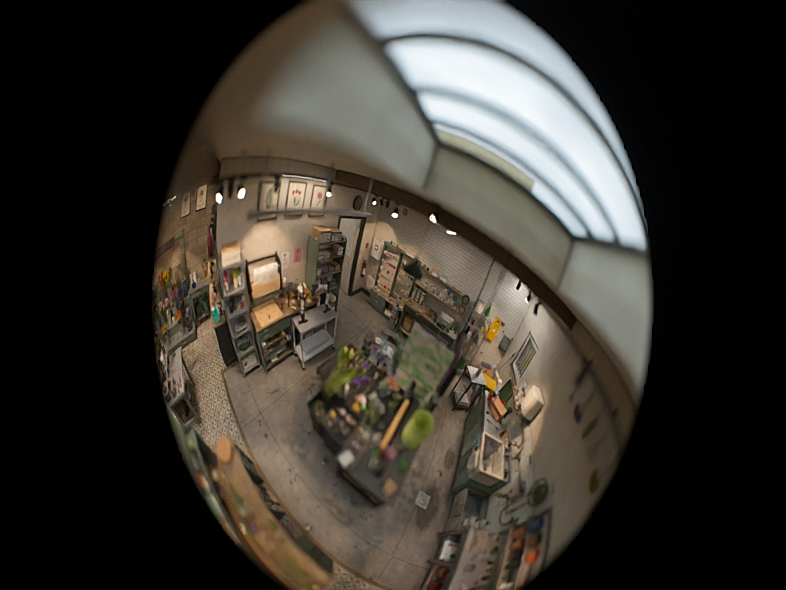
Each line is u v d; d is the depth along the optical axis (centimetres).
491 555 53.3
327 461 182.1
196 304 140.9
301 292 250.9
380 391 226.3
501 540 69.9
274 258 235.7
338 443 162.9
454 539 118.1
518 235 123.9
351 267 504.2
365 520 135.2
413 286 493.4
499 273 379.3
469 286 424.7
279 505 89.9
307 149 86.5
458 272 430.5
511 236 127.6
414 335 221.7
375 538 116.3
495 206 128.3
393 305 501.8
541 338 249.3
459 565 56.7
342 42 6.0
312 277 314.1
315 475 157.3
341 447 161.1
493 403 257.0
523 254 125.4
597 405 55.9
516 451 173.4
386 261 503.2
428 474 221.2
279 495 101.6
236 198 121.7
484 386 318.2
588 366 52.0
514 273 193.9
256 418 159.7
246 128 23.2
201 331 149.9
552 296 169.2
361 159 91.4
